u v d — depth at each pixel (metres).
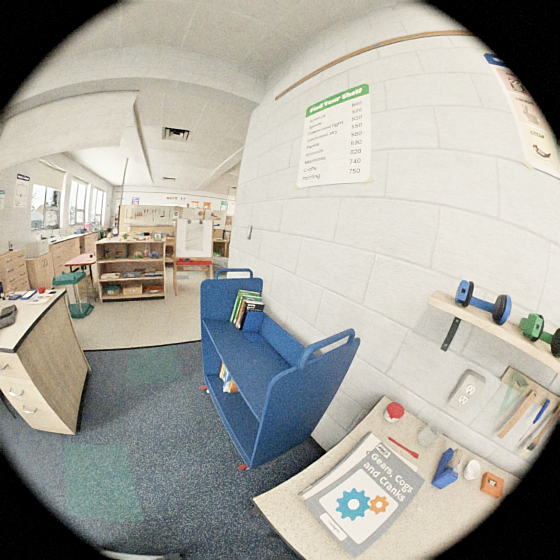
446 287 0.353
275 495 0.191
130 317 1.788
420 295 0.425
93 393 0.715
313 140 0.726
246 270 1.037
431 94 0.208
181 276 3.618
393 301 0.505
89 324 1.373
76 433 0.368
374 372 0.550
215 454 0.688
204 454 0.670
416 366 0.417
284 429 0.517
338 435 0.654
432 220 0.372
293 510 0.155
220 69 0.797
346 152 0.588
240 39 0.509
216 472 0.576
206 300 0.959
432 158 0.319
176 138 2.461
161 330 1.736
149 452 0.553
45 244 1.315
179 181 6.087
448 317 0.344
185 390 1.103
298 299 0.910
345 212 0.645
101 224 5.199
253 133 1.258
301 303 0.892
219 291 0.987
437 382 0.344
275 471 0.636
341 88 0.505
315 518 0.131
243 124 2.106
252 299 1.047
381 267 0.540
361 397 0.584
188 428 0.811
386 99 0.365
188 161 3.835
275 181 1.027
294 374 0.392
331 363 0.492
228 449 0.740
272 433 0.478
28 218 0.945
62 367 0.493
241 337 0.938
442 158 0.290
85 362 0.812
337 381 0.598
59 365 0.468
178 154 3.283
